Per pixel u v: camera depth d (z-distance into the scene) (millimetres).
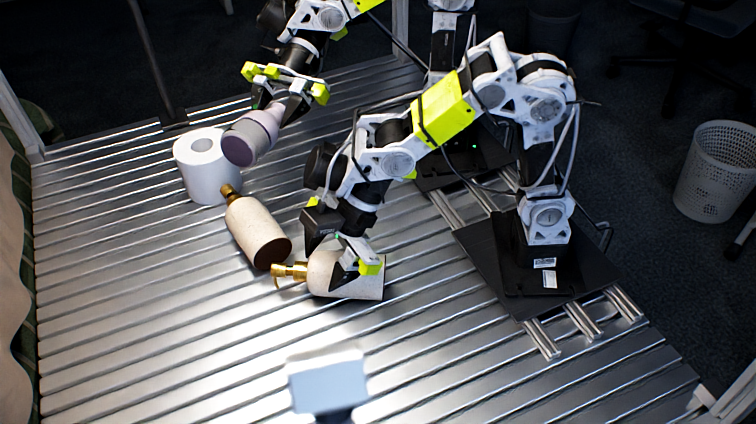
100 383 852
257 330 906
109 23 3111
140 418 813
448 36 954
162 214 1088
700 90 2532
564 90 693
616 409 801
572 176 2183
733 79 2581
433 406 812
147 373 862
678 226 1995
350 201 823
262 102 1005
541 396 818
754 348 1667
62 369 880
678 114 2421
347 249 837
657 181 2150
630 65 2682
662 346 879
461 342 881
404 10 1350
